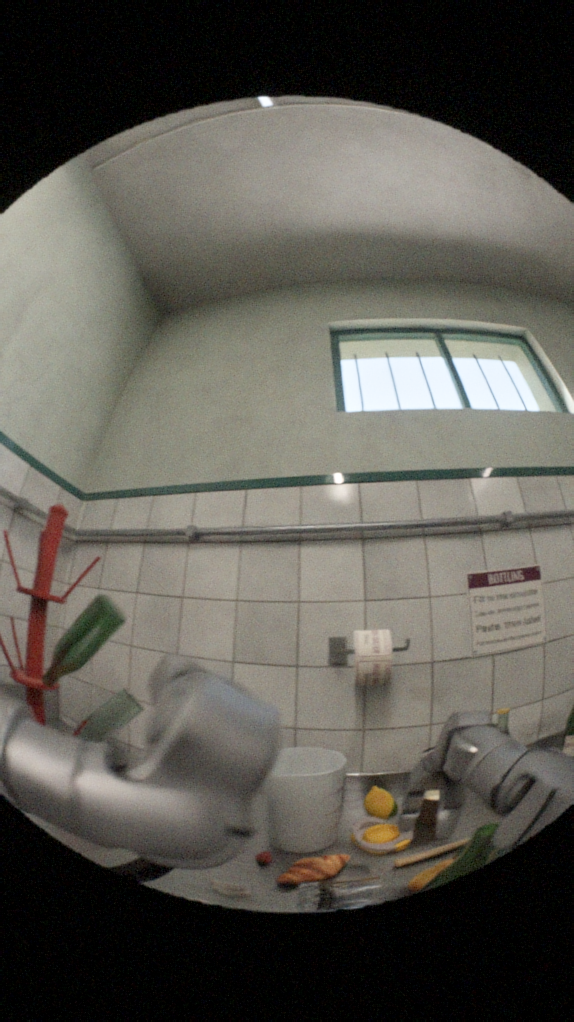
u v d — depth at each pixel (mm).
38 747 58
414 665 593
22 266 490
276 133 519
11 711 63
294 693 613
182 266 1169
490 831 188
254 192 831
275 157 657
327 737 557
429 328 1088
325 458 850
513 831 59
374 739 537
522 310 1017
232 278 1262
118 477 970
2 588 582
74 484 919
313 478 821
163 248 1055
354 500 778
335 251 1116
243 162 673
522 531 658
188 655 686
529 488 697
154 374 1176
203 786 80
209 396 1041
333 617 671
